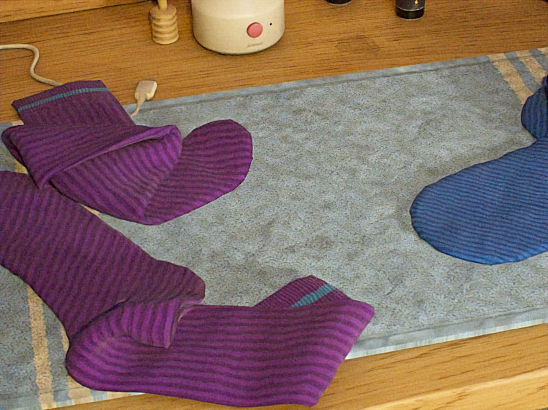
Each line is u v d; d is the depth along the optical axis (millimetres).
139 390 668
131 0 1035
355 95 899
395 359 689
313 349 668
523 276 732
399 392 668
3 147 866
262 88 912
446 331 698
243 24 938
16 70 959
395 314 711
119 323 665
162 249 768
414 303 718
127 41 986
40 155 813
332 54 956
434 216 776
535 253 745
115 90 928
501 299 717
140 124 881
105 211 789
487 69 921
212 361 680
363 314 687
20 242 770
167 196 803
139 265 749
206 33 953
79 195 795
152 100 914
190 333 699
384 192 805
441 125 864
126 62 960
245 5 936
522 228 762
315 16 1006
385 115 877
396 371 681
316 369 661
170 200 800
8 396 671
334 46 966
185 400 671
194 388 667
